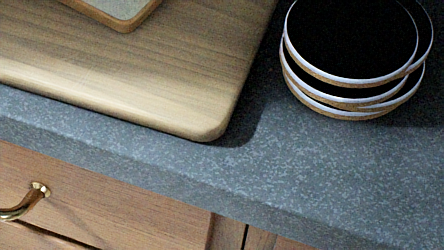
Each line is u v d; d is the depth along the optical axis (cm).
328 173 92.9
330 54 93.6
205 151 94.1
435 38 100.7
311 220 90.7
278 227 93.1
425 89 97.6
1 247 119.0
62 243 113.7
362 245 90.6
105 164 95.9
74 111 96.3
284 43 96.7
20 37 98.4
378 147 94.3
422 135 94.9
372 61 93.2
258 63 99.2
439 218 90.5
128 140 94.7
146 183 95.6
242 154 93.9
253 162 93.4
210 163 93.4
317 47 94.0
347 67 92.9
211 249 108.0
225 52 97.5
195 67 96.6
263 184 92.3
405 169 93.1
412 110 96.4
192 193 94.2
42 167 104.8
